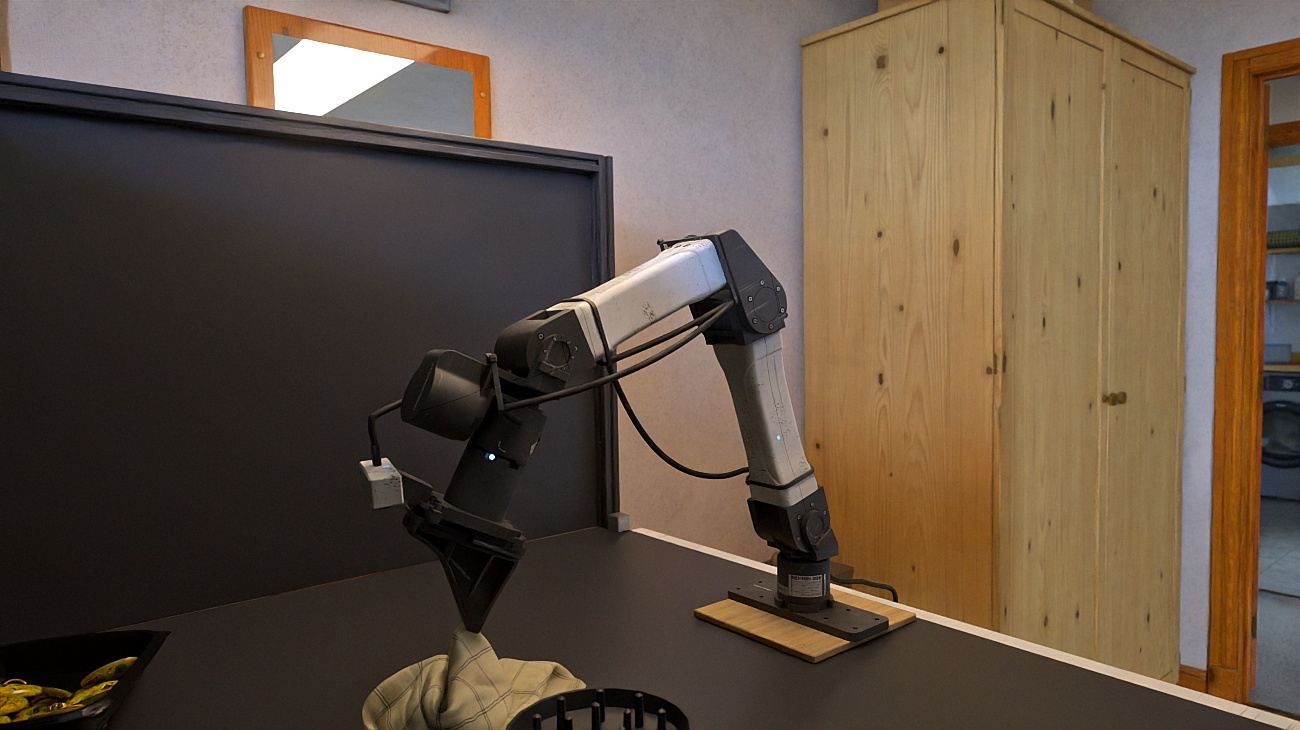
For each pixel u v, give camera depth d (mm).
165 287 1018
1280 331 5882
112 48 1260
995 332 1864
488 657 745
